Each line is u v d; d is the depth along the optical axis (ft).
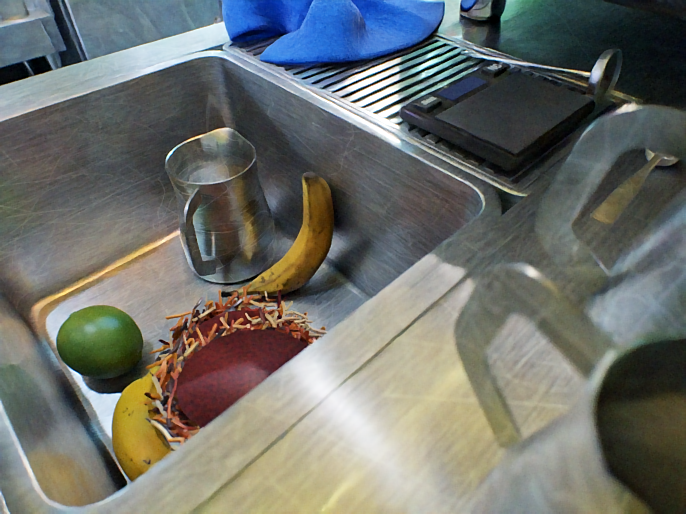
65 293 1.562
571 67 1.423
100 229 1.550
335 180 1.350
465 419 0.609
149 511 0.524
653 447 0.466
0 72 5.789
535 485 0.362
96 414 1.253
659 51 1.522
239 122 1.616
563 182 0.583
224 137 1.540
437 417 0.611
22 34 4.167
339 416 0.612
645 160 1.052
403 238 1.246
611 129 0.515
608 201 0.921
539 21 1.724
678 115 0.476
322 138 1.293
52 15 4.000
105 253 1.613
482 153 1.024
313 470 0.563
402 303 0.744
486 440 0.589
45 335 1.438
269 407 0.616
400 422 0.606
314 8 1.388
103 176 1.458
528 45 1.551
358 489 0.547
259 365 1.084
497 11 1.680
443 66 1.428
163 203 1.675
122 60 1.456
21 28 4.138
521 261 0.819
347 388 0.642
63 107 1.268
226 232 1.442
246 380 1.043
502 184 0.977
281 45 1.467
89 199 1.465
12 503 0.530
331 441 0.588
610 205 0.913
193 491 0.540
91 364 1.207
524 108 1.115
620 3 1.243
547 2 1.892
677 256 0.518
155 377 1.065
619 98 1.281
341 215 1.423
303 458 0.573
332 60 1.398
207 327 1.267
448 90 1.197
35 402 0.832
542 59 1.466
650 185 0.983
